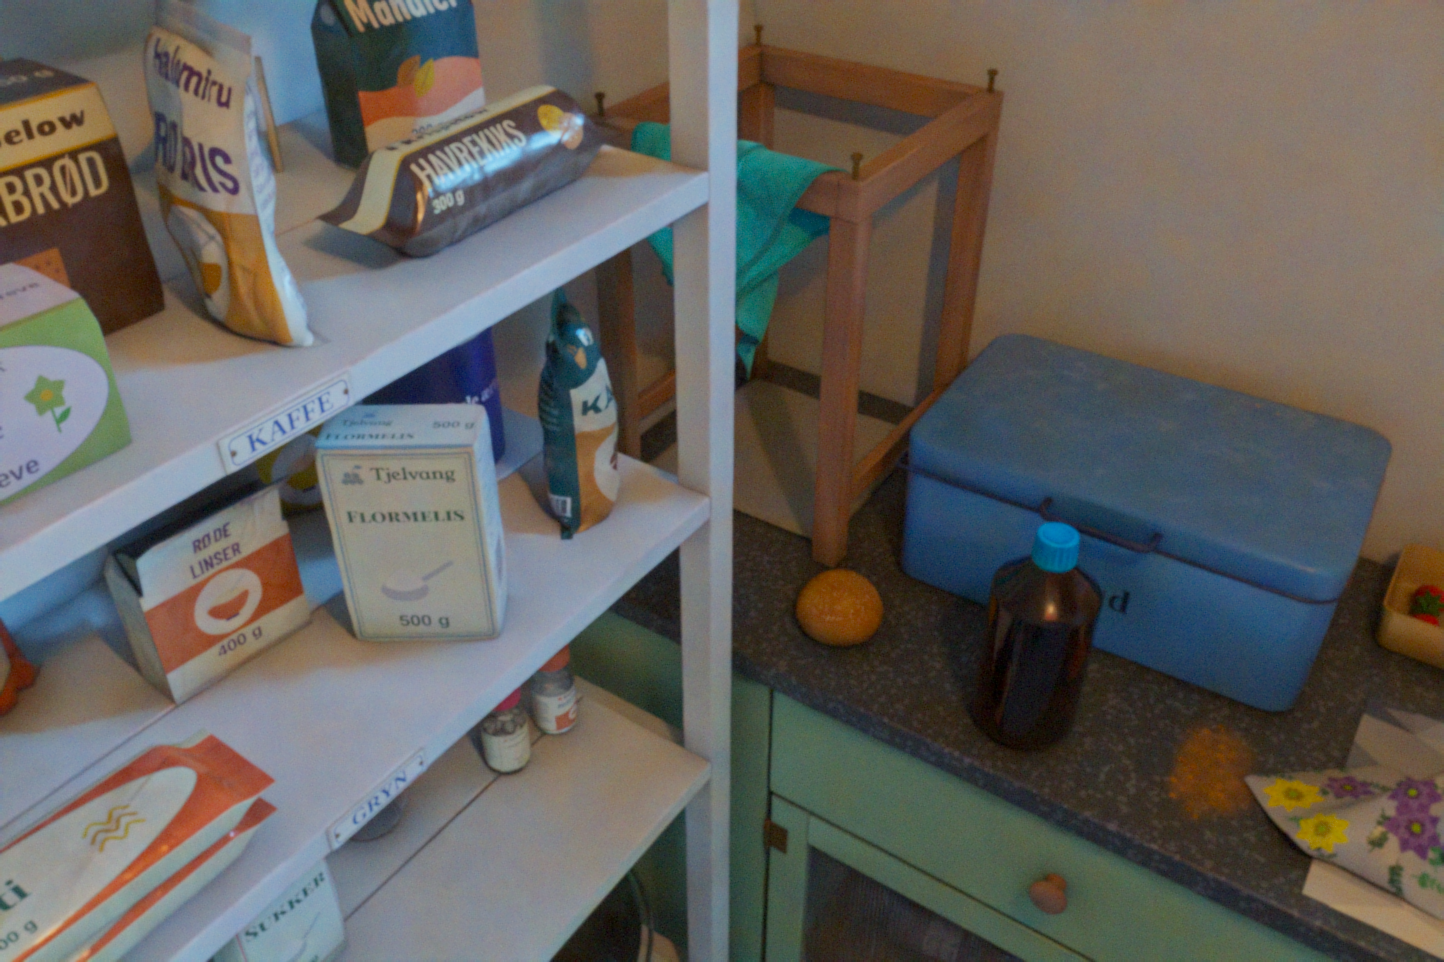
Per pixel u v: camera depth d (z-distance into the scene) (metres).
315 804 0.754
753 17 1.412
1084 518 1.117
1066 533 0.991
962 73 1.306
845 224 1.070
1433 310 1.159
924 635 1.203
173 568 0.777
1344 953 0.943
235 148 0.586
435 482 0.793
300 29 0.917
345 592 0.845
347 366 0.634
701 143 0.847
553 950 1.048
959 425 1.199
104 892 0.638
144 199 0.806
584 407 0.915
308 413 0.618
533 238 0.762
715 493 1.021
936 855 1.181
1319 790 1.029
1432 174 1.105
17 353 0.514
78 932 0.629
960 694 1.138
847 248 1.081
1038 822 1.080
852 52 1.366
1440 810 0.964
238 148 0.587
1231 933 1.014
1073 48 1.228
